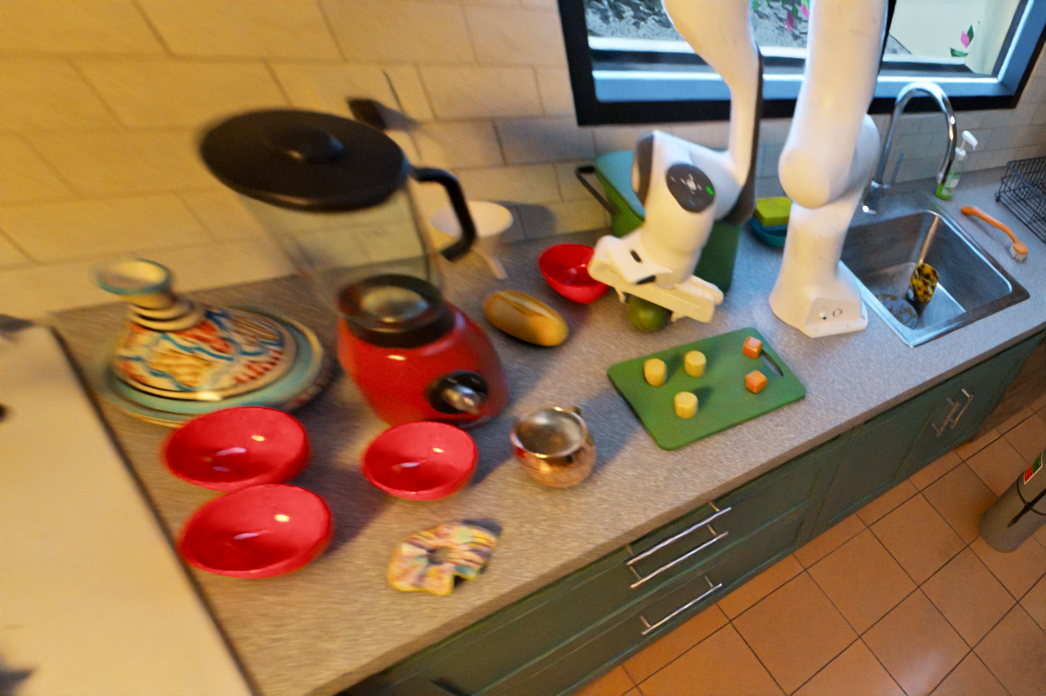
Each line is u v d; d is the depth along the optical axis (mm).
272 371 689
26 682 526
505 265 962
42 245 638
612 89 957
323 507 631
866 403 1114
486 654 888
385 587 663
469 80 787
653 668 1523
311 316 794
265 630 603
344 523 681
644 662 1522
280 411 666
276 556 633
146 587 591
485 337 760
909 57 1660
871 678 1736
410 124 780
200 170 678
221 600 602
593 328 963
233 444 664
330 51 677
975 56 1776
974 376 1600
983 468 2400
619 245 814
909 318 1516
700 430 925
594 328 964
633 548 945
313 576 643
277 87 670
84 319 689
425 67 746
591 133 951
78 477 616
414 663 756
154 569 600
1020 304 1525
